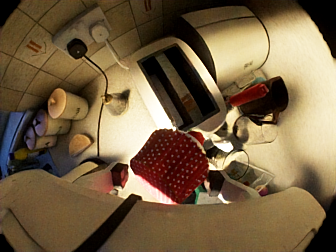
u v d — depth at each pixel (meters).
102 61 0.357
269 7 0.123
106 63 0.380
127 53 0.396
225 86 0.336
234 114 0.387
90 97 0.416
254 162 0.816
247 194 0.051
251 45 0.235
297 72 0.197
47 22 0.104
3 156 0.283
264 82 0.239
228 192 0.067
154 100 0.212
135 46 0.382
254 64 0.296
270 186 0.659
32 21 0.066
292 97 0.277
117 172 0.078
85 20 0.159
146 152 0.078
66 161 0.425
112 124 0.411
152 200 0.406
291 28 0.106
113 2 0.168
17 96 0.181
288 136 0.375
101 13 0.166
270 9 0.127
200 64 0.207
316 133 0.183
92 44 0.263
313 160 0.210
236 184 0.063
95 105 0.414
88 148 0.418
